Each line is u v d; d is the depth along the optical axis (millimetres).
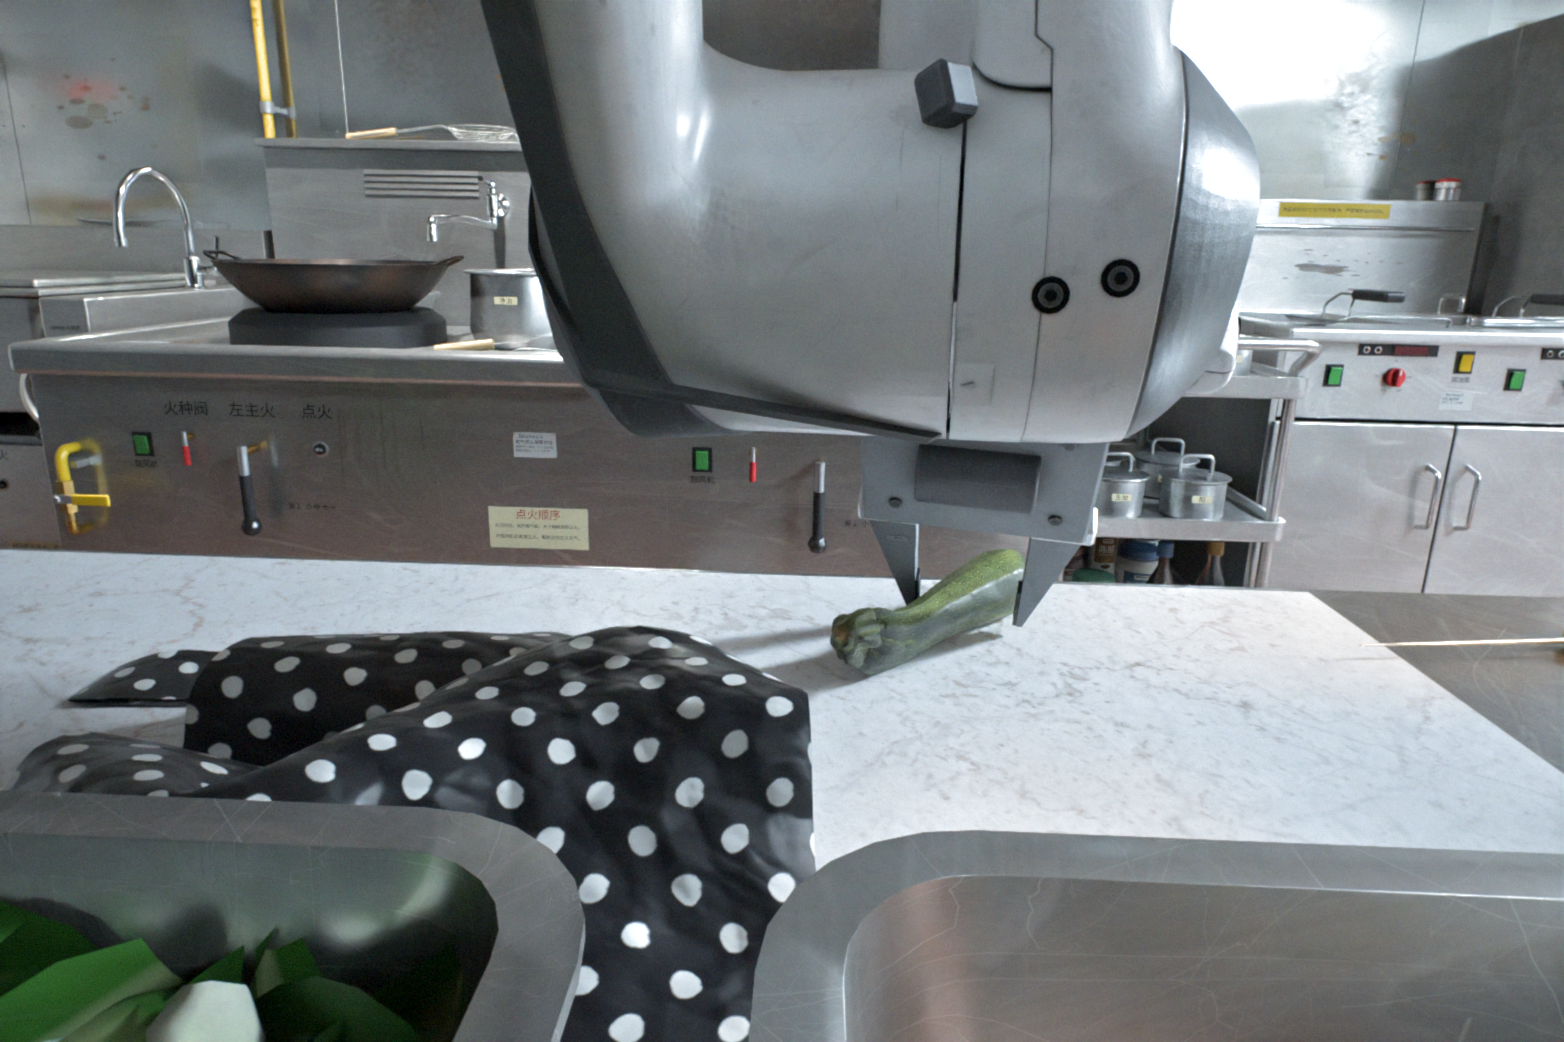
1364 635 557
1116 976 180
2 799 195
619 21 172
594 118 190
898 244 220
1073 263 214
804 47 2722
